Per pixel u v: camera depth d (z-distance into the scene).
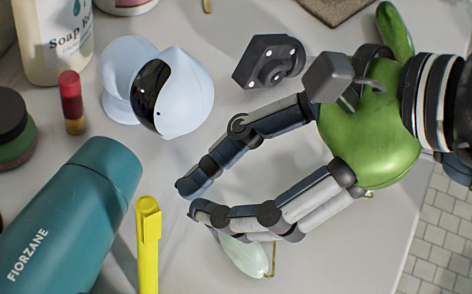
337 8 0.763
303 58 0.673
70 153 0.619
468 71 0.378
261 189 0.616
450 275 1.554
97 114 0.648
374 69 0.411
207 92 0.575
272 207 0.417
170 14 0.739
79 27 0.629
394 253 0.590
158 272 0.558
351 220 0.606
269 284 0.562
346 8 0.765
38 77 0.646
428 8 0.791
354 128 0.402
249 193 0.613
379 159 0.397
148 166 0.619
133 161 0.549
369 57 0.410
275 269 0.570
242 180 0.620
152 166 0.619
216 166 0.467
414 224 0.611
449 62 0.389
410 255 1.577
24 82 0.663
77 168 0.523
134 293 0.545
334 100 0.374
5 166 0.590
